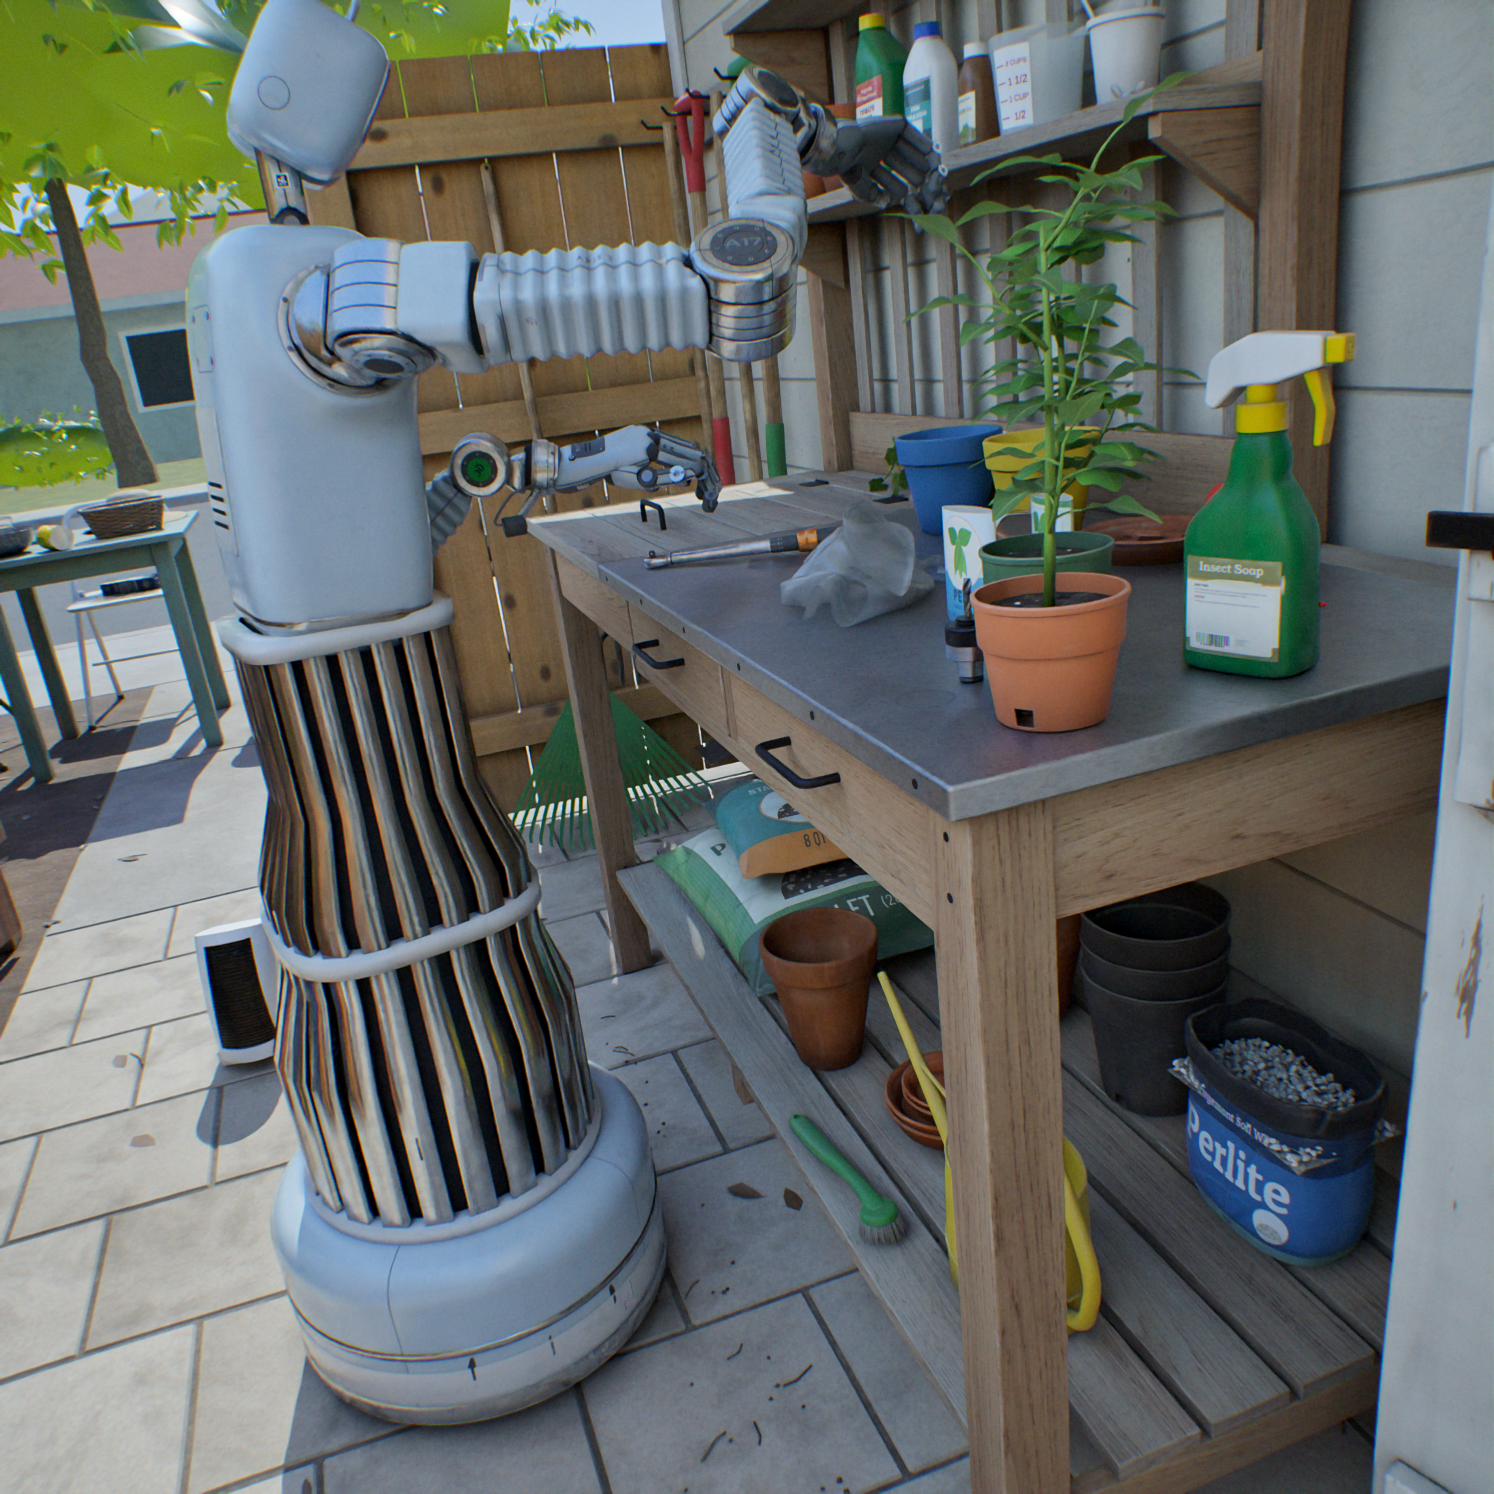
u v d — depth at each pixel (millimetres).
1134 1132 1418
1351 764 865
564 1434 1378
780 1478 1293
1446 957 727
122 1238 1786
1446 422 1077
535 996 1379
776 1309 1517
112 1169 1949
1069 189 1441
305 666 1183
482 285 1015
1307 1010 1432
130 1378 1526
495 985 1342
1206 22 1234
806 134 1231
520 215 2717
